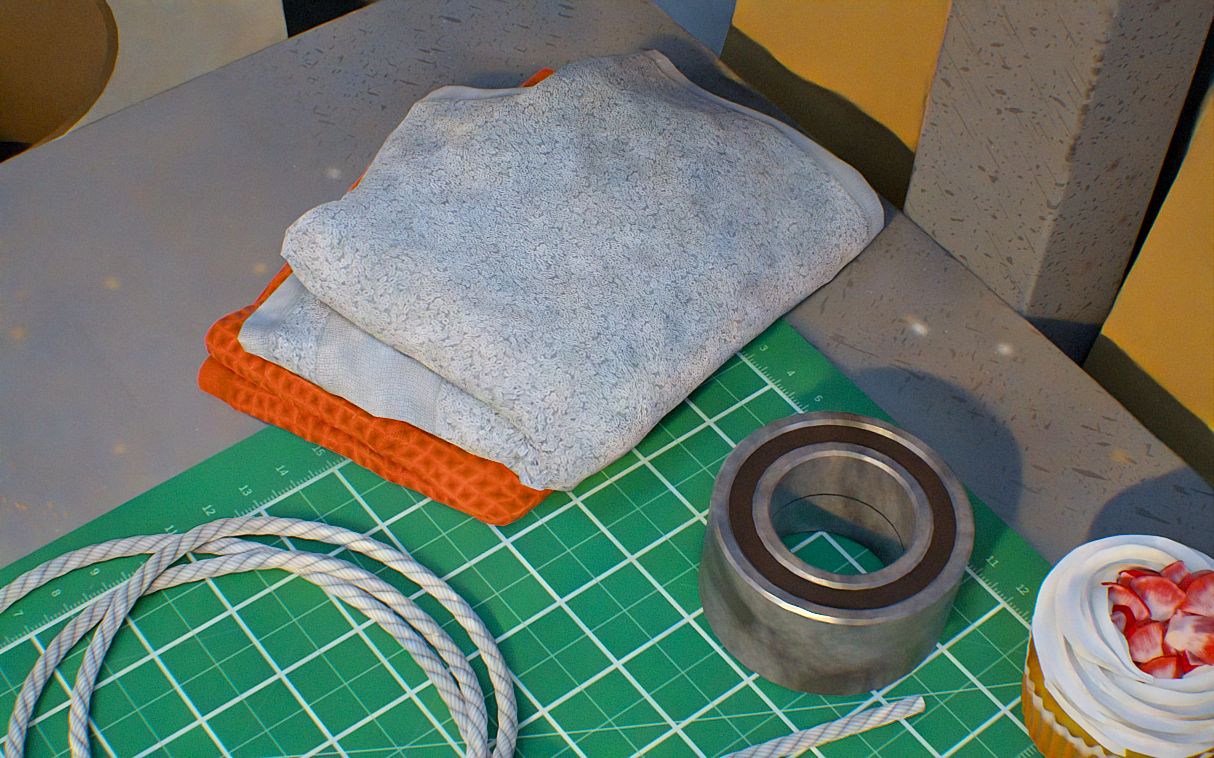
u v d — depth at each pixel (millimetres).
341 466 554
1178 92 584
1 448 554
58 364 577
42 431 560
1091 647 467
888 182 718
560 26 699
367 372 536
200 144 647
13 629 509
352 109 662
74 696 491
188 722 494
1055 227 589
